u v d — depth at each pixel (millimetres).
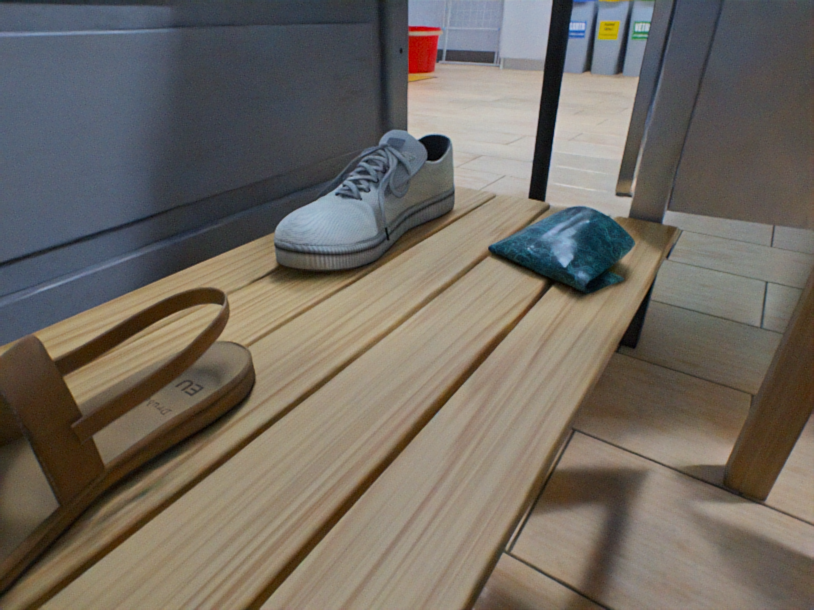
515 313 419
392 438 296
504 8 3657
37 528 228
